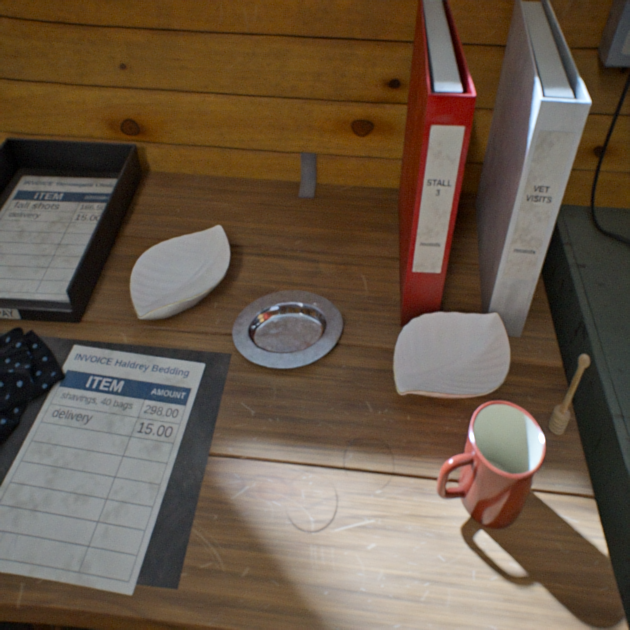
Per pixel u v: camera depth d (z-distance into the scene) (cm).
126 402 74.0
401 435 70.9
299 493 66.1
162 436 70.8
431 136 64.2
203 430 71.4
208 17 89.5
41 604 58.7
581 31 85.0
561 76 65.5
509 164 73.8
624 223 98.3
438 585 59.7
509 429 63.9
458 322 78.3
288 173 104.7
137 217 98.1
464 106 61.9
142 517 64.3
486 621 57.5
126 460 68.8
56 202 99.5
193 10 89.1
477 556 61.5
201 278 86.5
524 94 68.7
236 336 79.4
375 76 92.2
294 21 88.5
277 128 99.6
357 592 59.2
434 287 77.4
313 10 87.2
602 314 85.1
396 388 70.3
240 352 77.6
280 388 75.4
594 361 80.2
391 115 95.9
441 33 72.9
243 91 96.2
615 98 90.4
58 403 74.0
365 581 59.9
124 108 100.5
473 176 101.0
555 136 62.7
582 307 86.0
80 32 93.3
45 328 82.2
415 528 63.5
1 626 131.8
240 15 88.8
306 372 77.1
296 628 57.1
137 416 72.7
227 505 65.2
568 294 91.3
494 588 59.5
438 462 68.6
